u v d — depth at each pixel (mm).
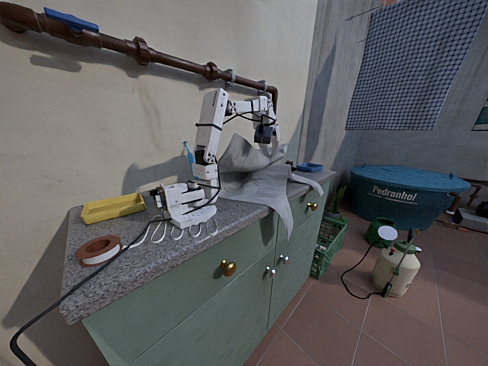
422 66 914
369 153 2378
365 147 2393
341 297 988
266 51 691
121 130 424
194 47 491
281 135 941
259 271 506
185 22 457
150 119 462
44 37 306
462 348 755
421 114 956
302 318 877
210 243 290
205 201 351
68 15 270
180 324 322
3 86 290
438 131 1867
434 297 988
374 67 1053
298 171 743
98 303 187
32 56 302
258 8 607
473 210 1838
